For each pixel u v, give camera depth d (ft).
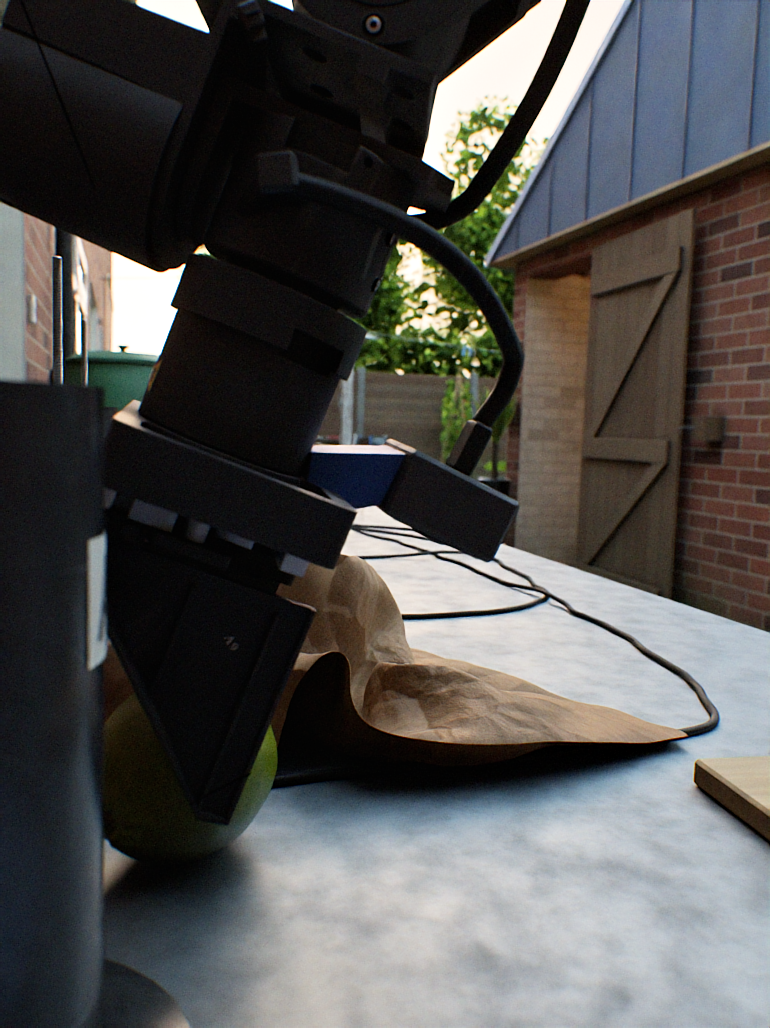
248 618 0.863
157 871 0.966
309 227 0.837
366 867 0.989
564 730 1.283
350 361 0.913
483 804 1.167
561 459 20.165
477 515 0.951
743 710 1.609
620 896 0.945
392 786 1.216
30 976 0.548
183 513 0.788
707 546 13.423
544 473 20.080
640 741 1.339
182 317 0.877
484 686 1.334
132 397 10.095
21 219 8.595
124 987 0.722
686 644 2.108
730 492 12.915
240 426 0.857
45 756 0.543
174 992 0.762
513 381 0.972
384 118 0.909
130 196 0.837
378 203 0.818
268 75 0.925
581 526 16.682
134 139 0.819
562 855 1.033
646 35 14.226
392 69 0.820
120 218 0.856
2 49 0.819
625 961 0.828
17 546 0.516
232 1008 0.744
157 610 0.842
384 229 0.834
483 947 0.843
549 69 0.848
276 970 0.797
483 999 0.766
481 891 0.946
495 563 3.305
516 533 20.038
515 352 0.956
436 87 1.002
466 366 44.659
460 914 0.900
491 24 0.976
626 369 14.975
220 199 0.887
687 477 13.906
